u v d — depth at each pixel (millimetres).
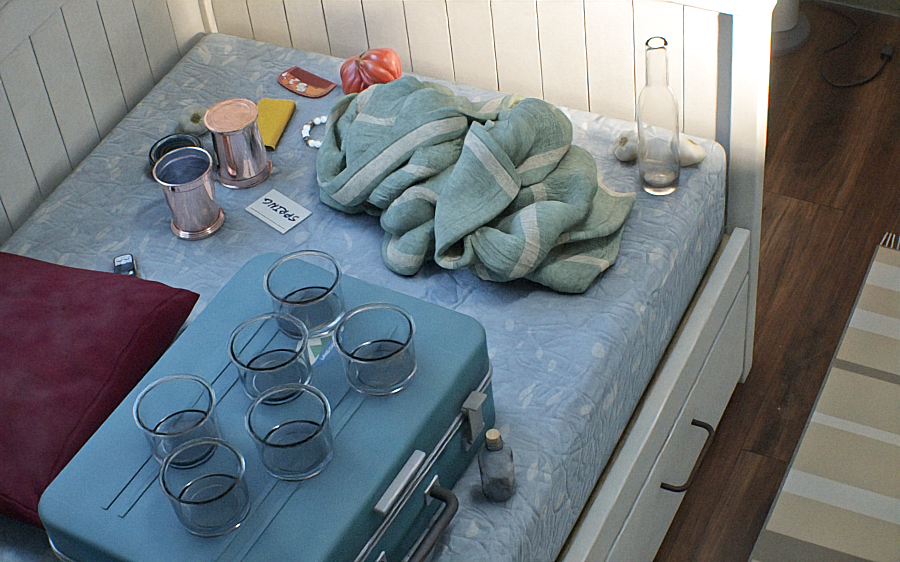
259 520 1512
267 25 2443
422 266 1989
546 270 1911
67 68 2193
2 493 1674
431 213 1962
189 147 2058
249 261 1799
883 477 2295
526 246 1866
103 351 1799
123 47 2306
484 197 1905
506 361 1850
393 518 1581
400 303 1721
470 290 1947
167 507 1536
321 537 1489
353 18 2343
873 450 2337
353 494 1526
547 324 1889
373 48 2368
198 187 2017
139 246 2078
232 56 2395
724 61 2064
